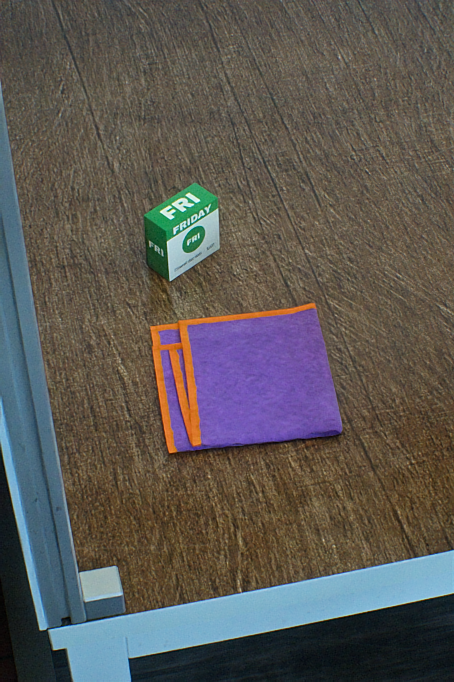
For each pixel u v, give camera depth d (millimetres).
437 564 1213
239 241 1449
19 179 1516
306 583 1191
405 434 1286
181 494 1248
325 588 1202
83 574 1164
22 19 1703
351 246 1441
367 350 1352
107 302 1398
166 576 1194
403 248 1438
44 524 1081
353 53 1646
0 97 810
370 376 1331
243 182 1506
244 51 1652
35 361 955
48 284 1415
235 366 1329
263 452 1276
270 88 1606
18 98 1605
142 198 1493
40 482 1048
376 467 1263
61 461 1274
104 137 1557
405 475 1257
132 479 1260
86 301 1399
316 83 1611
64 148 1547
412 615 2116
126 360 1349
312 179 1507
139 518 1232
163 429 1295
